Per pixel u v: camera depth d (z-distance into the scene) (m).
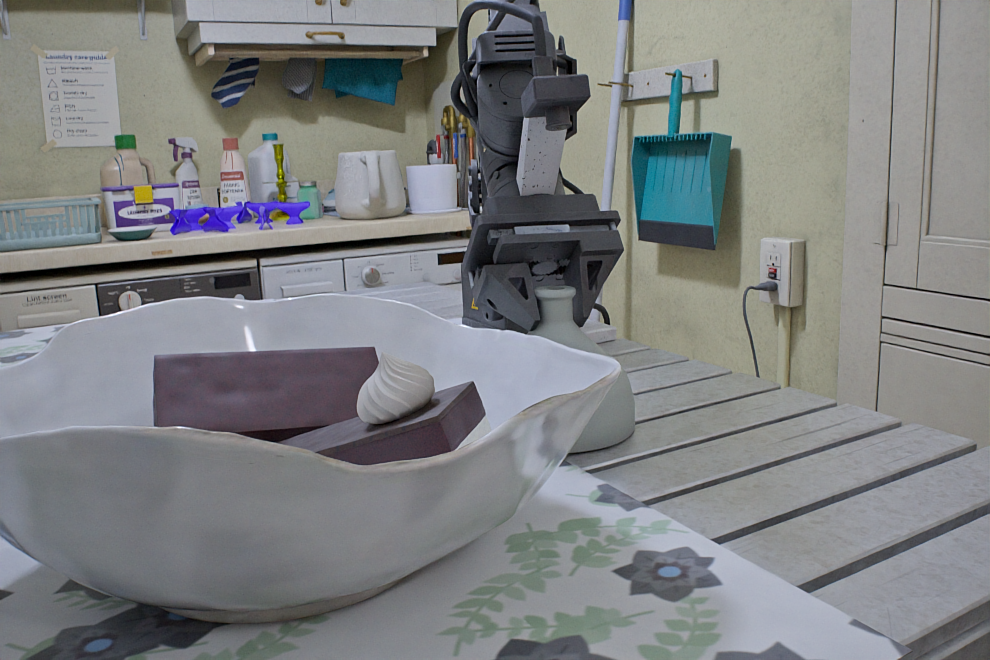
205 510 0.277
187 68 2.482
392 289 1.231
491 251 0.589
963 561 0.379
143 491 0.272
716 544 0.407
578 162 2.037
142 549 0.288
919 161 1.185
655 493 0.472
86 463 0.264
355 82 2.593
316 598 0.326
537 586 0.375
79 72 2.346
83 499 0.275
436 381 0.516
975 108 1.106
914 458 0.505
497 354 0.489
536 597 0.366
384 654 0.327
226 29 2.217
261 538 0.286
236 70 2.418
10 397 0.419
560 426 0.346
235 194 2.422
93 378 0.469
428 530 0.308
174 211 2.069
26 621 0.358
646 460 0.523
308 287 2.103
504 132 0.566
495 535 0.427
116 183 2.272
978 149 1.110
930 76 1.153
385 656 0.326
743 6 1.478
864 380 1.326
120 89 2.407
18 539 0.298
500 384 0.476
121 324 0.489
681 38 1.639
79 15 2.323
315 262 2.141
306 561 0.297
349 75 2.577
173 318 0.510
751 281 1.557
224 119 2.557
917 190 1.195
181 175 2.402
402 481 0.280
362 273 2.187
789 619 0.339
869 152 1.260
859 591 0.359
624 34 1.755
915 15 1.157
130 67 2.409
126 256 1.903
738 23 1.495
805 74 1.375
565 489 0.481
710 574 0.378
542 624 0.344
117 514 0.279
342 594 0.330
